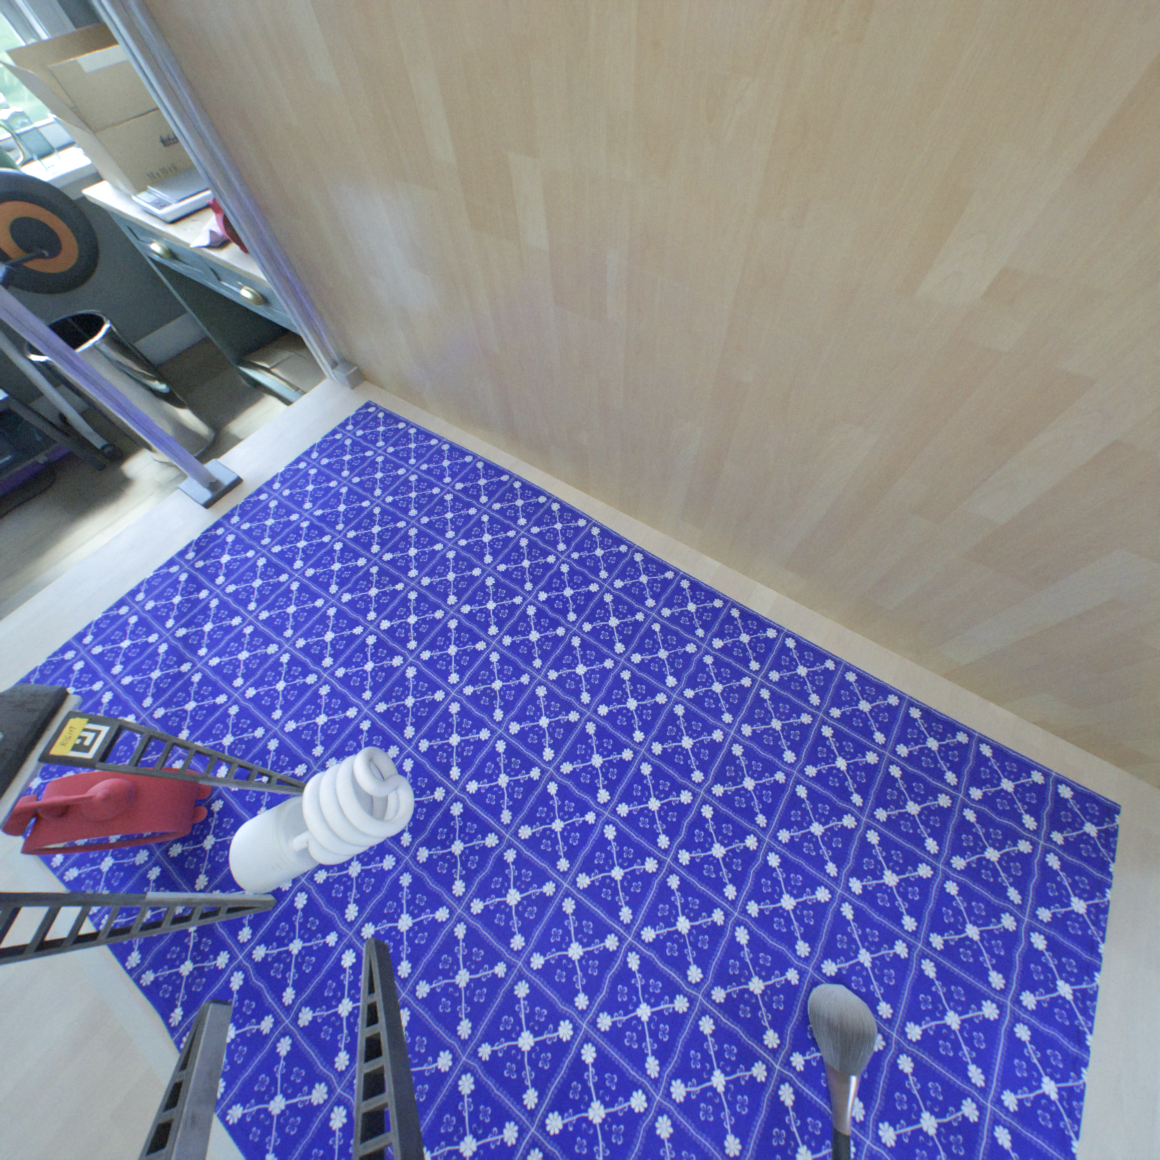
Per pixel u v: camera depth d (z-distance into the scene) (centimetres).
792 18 20.0
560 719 46.2
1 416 181.3
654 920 38.0
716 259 29.2
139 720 48.2
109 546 59.6
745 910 38.0
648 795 42.5
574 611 51.9
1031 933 36.5
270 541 58.6
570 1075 33.8
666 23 22.4
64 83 117.0
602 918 38.2
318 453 65.8
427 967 37.2
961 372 26.1
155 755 46.3
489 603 52.9
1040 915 37.0
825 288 26.9
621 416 45.2
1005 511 30.5
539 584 53.8
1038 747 43.0
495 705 47.2
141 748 25.4
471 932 38.2
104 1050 35.8
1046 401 24.9
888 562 39.5
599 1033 34.8
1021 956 35.8
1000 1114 31.9
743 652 48.7
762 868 39.4
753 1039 34.2
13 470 167.6
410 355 59.7
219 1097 34.1
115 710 48.8
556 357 44.3
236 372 214.9
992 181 20.2
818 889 38.5
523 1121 32.8
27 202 150.5
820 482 37.4
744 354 32.9
